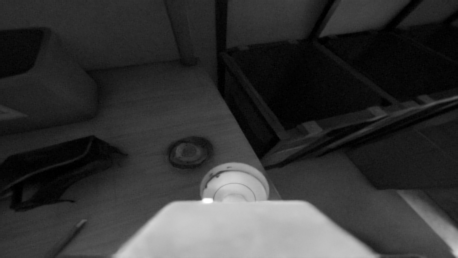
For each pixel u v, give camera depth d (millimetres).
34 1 308
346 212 1077
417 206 1114
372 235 1011
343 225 1034
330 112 576
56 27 354
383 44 631
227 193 118
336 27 574
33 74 228
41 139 330
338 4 455
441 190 1067
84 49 411
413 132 925
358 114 376
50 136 335
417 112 628
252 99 393
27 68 354
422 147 907
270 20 479
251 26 480
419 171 943
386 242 994
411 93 610
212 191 127
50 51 266
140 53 462
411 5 541
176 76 455
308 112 676
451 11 664
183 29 381
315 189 1152
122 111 379
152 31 416
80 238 244
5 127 306
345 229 1022
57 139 332
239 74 437
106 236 246
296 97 709
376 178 1154
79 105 319
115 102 393
